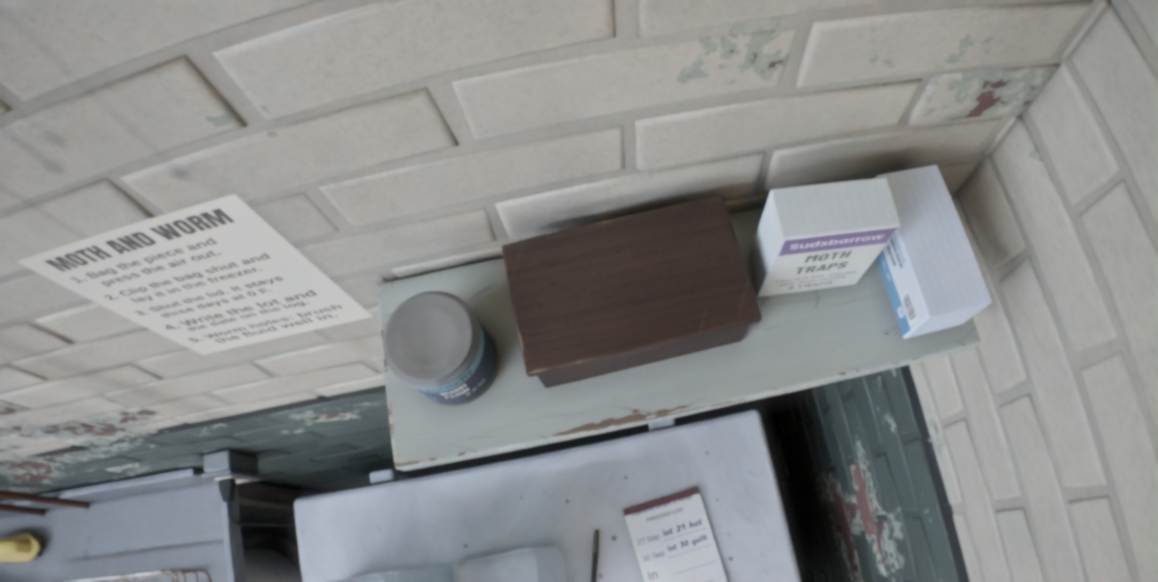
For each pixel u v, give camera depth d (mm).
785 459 1760
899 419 966
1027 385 624
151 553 1174
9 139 298
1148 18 371
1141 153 412
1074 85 466
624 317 507
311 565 1173
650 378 563
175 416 845
